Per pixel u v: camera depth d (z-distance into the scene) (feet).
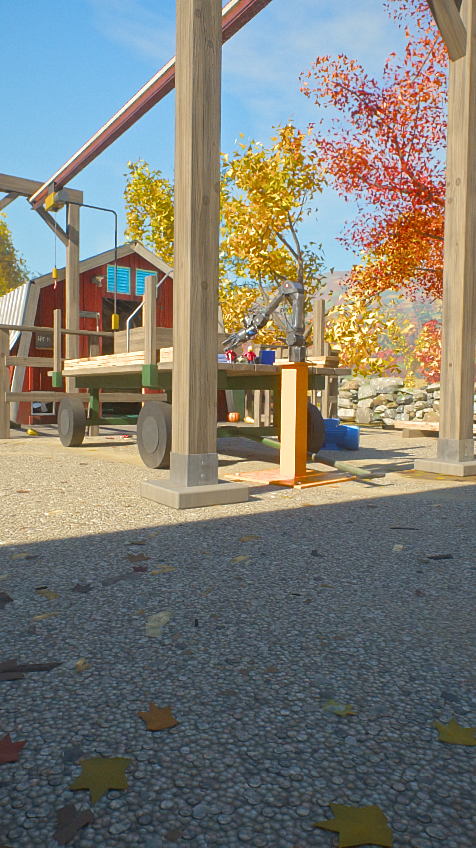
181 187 7.698
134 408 41.538
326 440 15.599
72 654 3.214
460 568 4.936
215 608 3.934
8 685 2.865
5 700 2.726
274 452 14.698
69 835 1.885
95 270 27.099
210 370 7.787
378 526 6.488
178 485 7.763
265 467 11.629
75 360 14.744
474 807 2.058
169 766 2.260
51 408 26.593
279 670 3.061
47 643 3.350
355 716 2.632
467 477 10.583
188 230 7.559
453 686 2.917
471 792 2.136
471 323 11.089
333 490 8.916
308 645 3.372
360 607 3.991
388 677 3.001
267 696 2.795
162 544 5.584
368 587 4.403
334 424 15.594
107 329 41.468
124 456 13.283
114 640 3.403
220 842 1.880
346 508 7.502
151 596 4.150
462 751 2.382
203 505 7.427
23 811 2.007
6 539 5.690
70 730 2.491
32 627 3.539
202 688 2.863
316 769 2.254
